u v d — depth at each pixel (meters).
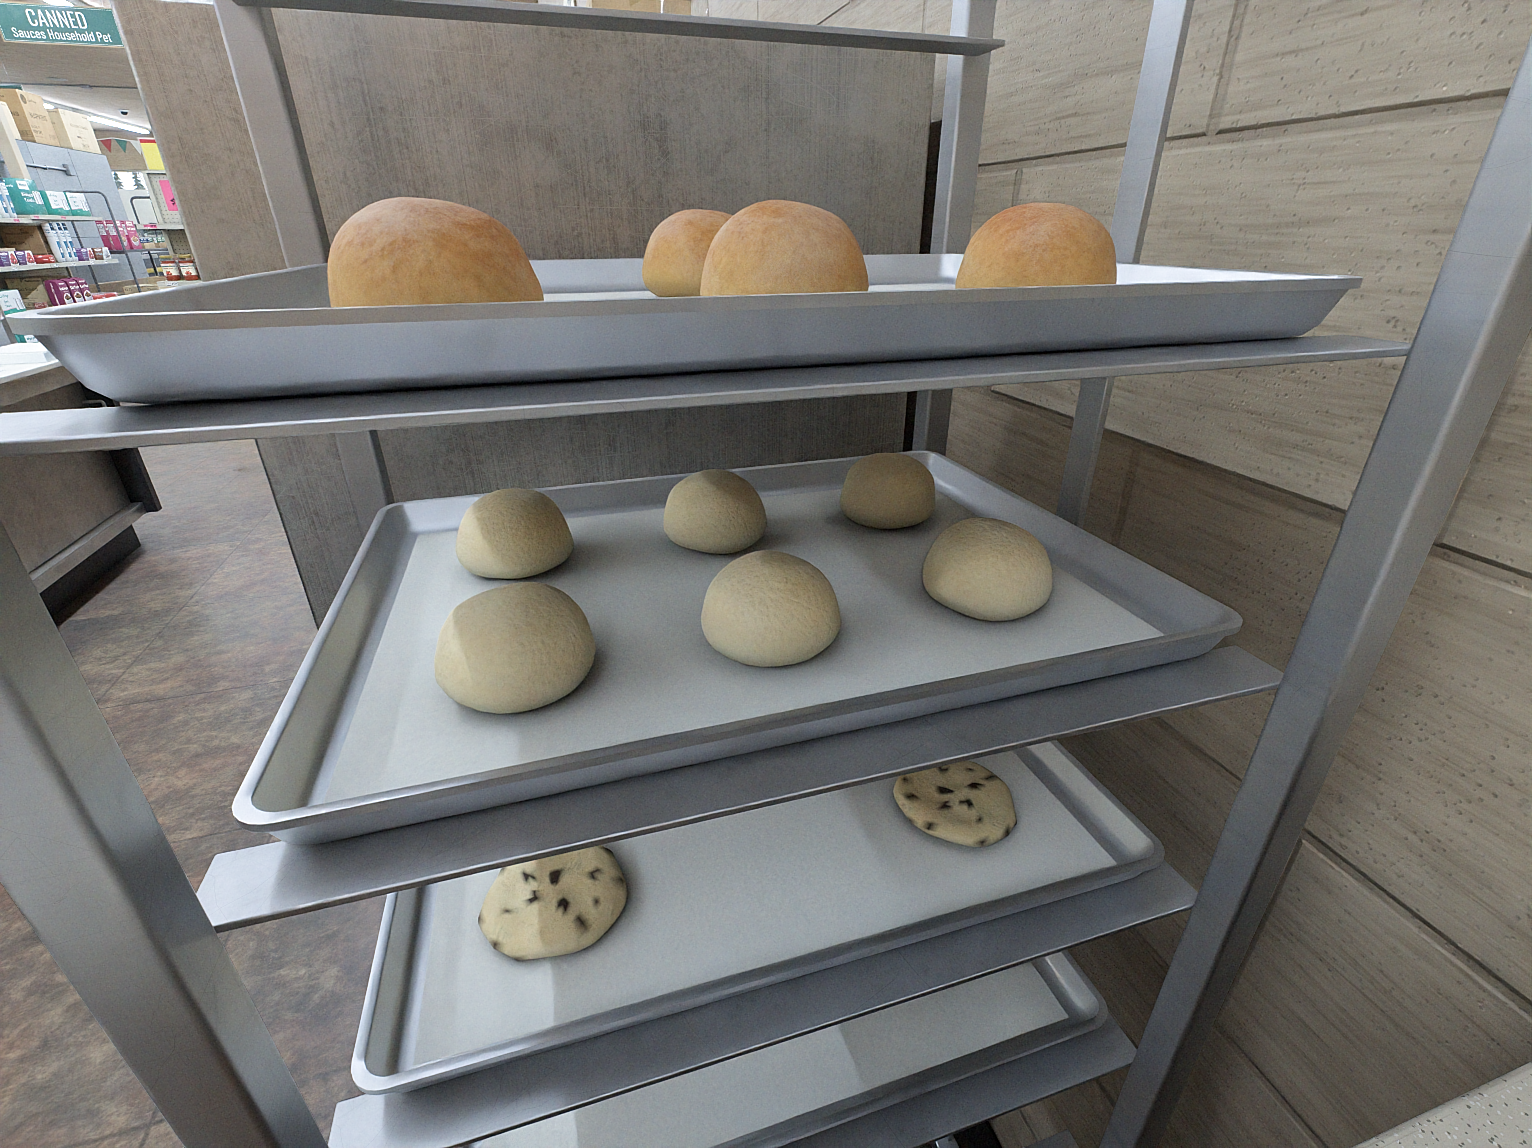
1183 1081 0.481
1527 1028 0.355
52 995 1.194
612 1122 0.467
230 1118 0.239
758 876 0.446
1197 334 0.282
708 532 0.473
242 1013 0.242
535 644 0.317
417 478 0.679
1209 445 0.484
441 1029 0.361
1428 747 0.381
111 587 2.566
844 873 0.447
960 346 0.253
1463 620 0.358
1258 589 0.464
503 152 0.590
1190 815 0.543
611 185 0.623
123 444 0.170
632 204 0.634
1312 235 0.403
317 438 0.639
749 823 0.485
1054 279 0.313
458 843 0.266
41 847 0.181
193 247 0.557
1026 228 0.317
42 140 7.539
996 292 0.240
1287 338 0.305
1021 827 0.481
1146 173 0.407
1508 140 0.246
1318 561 0.424
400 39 0.540
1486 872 0.363
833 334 0.235
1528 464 0.326
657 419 0.724
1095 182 0.549
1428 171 0.347
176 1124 0.233
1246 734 0.487
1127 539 0.567
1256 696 0.476
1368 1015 0.432
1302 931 0.466
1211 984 0.428
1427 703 0.379
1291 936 0.474
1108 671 0.353
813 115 0.647
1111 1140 0.534
